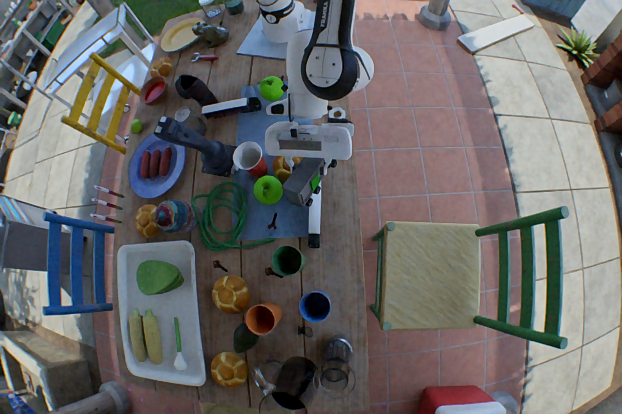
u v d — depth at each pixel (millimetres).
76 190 1667
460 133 1549
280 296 682
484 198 1447
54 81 939
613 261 1262
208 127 812
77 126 805
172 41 921
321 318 584
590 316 1203
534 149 1493
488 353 1244
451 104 1597
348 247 700
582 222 1355
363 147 1562
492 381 1199
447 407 967
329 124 560
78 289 743
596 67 1378
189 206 684
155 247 713
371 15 1823
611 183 1394
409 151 1540
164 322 678
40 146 1857
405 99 1621
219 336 665
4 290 1523
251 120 804
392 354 1295
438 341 1291
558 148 1483
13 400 707
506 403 1055
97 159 1709
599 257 1286
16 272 1561
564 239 1345
